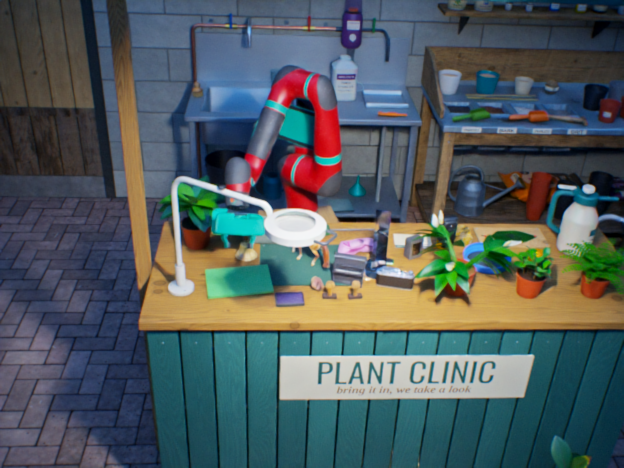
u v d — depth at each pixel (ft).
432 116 15.703
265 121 8.650
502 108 14.289
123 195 16.278
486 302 8.258
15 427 10.314
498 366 8.358
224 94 14.649
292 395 8.409
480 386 8.510
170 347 7.938
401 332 8.017
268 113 8.648
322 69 14.935
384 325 7.884
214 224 8.078
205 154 15.599
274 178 14.815
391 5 14.391
